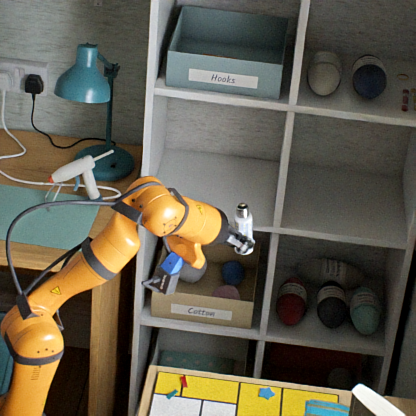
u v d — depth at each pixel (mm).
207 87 2663
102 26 2979
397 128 3014
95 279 1955
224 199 2908
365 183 3040
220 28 2877
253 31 2873
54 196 2859
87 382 3376
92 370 2813
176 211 1934
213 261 3239
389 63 2890
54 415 3248
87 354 3482
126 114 3104
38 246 2676
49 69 3056
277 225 2819
